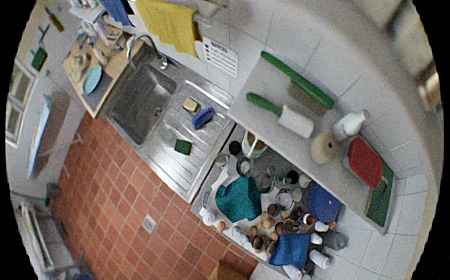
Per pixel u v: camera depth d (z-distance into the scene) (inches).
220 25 21.15
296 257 27.35
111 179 70.55
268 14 15.21
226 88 36.26
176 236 64.14
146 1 14.73
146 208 67.16
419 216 7.79
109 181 70.28
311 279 26.71
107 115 39.96
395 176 15.96
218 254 61.96
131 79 42.50
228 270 55.69
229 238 31.64
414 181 11.47
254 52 21.73
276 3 5.37
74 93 67.24
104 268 58.42
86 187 69.44
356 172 14.60
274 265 27.78
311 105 18.54
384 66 4.29
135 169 71.71
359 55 4.42
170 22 15.52
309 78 18.63
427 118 3.65
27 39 19.44
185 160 36.55
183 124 38.60
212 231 64.51
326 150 14.90
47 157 57.58
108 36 37.49
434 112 3.47
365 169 14.39
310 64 16.82
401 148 12.54
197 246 62.98
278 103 19.27
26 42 19.49
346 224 26.18
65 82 57.80
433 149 3.16
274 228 31.73
